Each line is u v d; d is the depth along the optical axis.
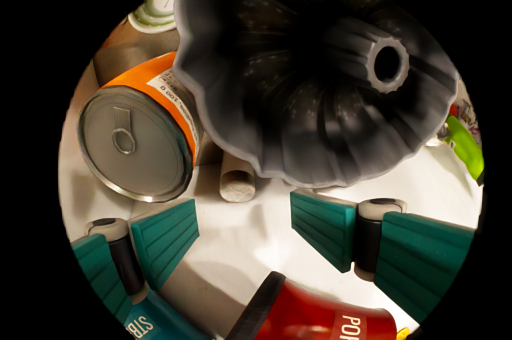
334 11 0.093
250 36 0.121
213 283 0.136
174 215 0.061
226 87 0.125
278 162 0.147
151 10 0.071
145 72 0.067
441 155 0.255
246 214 0.191
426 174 0.219
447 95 0.092
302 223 0.082
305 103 0.190
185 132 0.082
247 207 0.197
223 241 0.168
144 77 0.064
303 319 0.059
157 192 0.112
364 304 0.111
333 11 0.093
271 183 0.221
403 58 0.068
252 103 0.157
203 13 0.061
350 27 0.077
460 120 0.221
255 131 0.139
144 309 0.061
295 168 0.163
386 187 0.207
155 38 0.104
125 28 0.075
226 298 0.126
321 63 0.119
